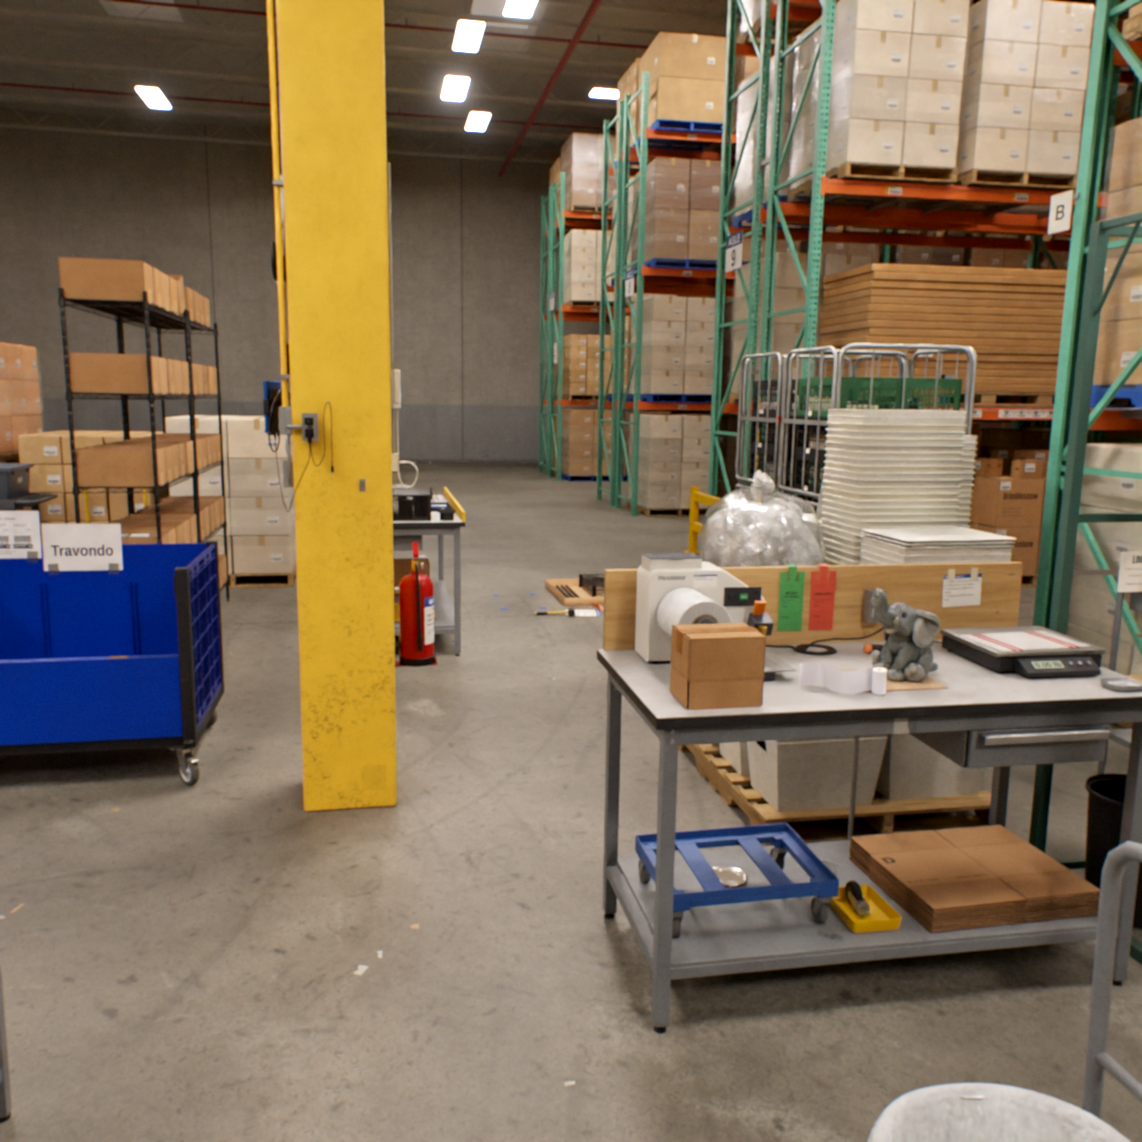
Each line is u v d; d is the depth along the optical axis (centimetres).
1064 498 334.4
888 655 287.0
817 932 281.9
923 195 853.1
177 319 628.3
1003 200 867.5
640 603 304.2
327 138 364.0
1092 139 516.7
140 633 494.2
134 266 540.7
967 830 333.3
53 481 832.3
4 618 481.2
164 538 576.0
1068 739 271.9
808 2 906.4
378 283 375.7
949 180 847.3
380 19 360.7
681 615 274.8
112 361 547.1
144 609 492.6
